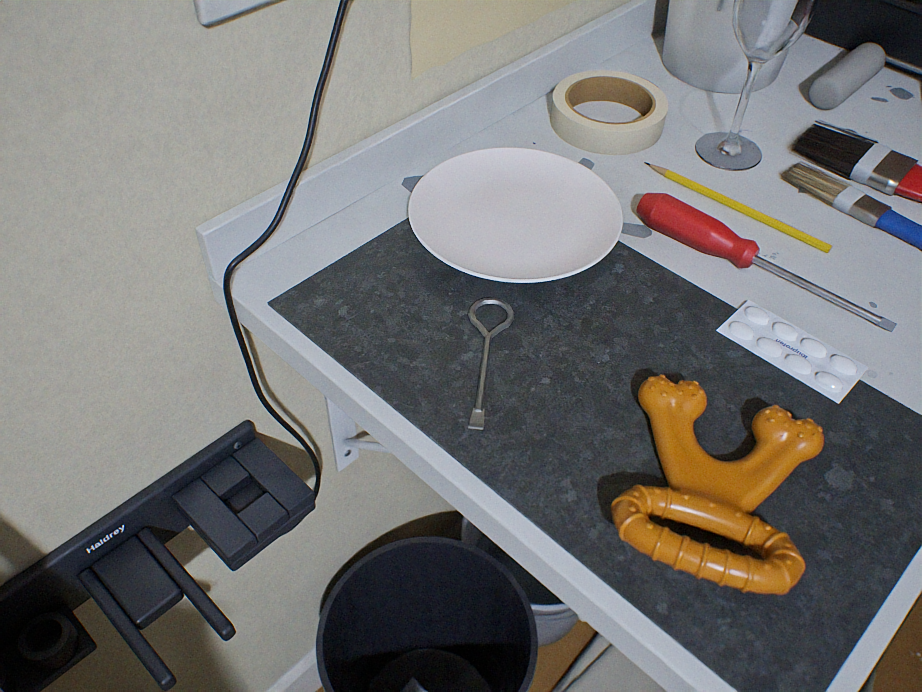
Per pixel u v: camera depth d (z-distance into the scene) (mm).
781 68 828
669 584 441
